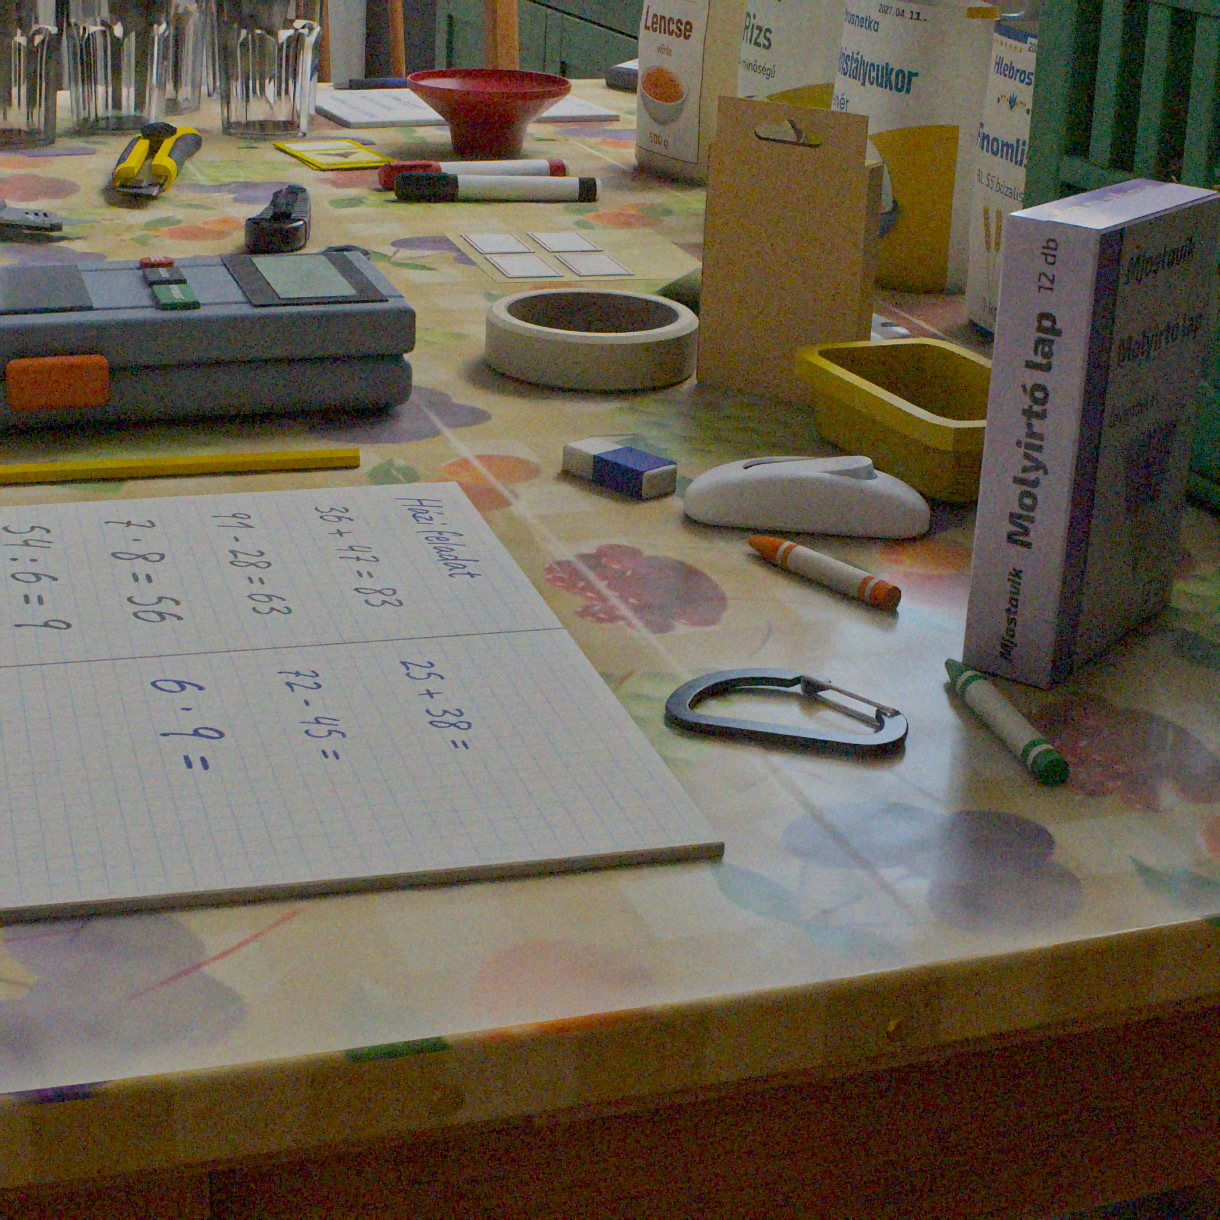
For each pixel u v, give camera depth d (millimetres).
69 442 868
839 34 1259
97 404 861
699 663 690
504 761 609
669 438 908
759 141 937
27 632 677
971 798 610
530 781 599
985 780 621
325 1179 556
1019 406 660
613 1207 591
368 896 543
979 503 677
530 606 717
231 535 766
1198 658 714
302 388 899
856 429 883
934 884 563
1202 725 664
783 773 620
